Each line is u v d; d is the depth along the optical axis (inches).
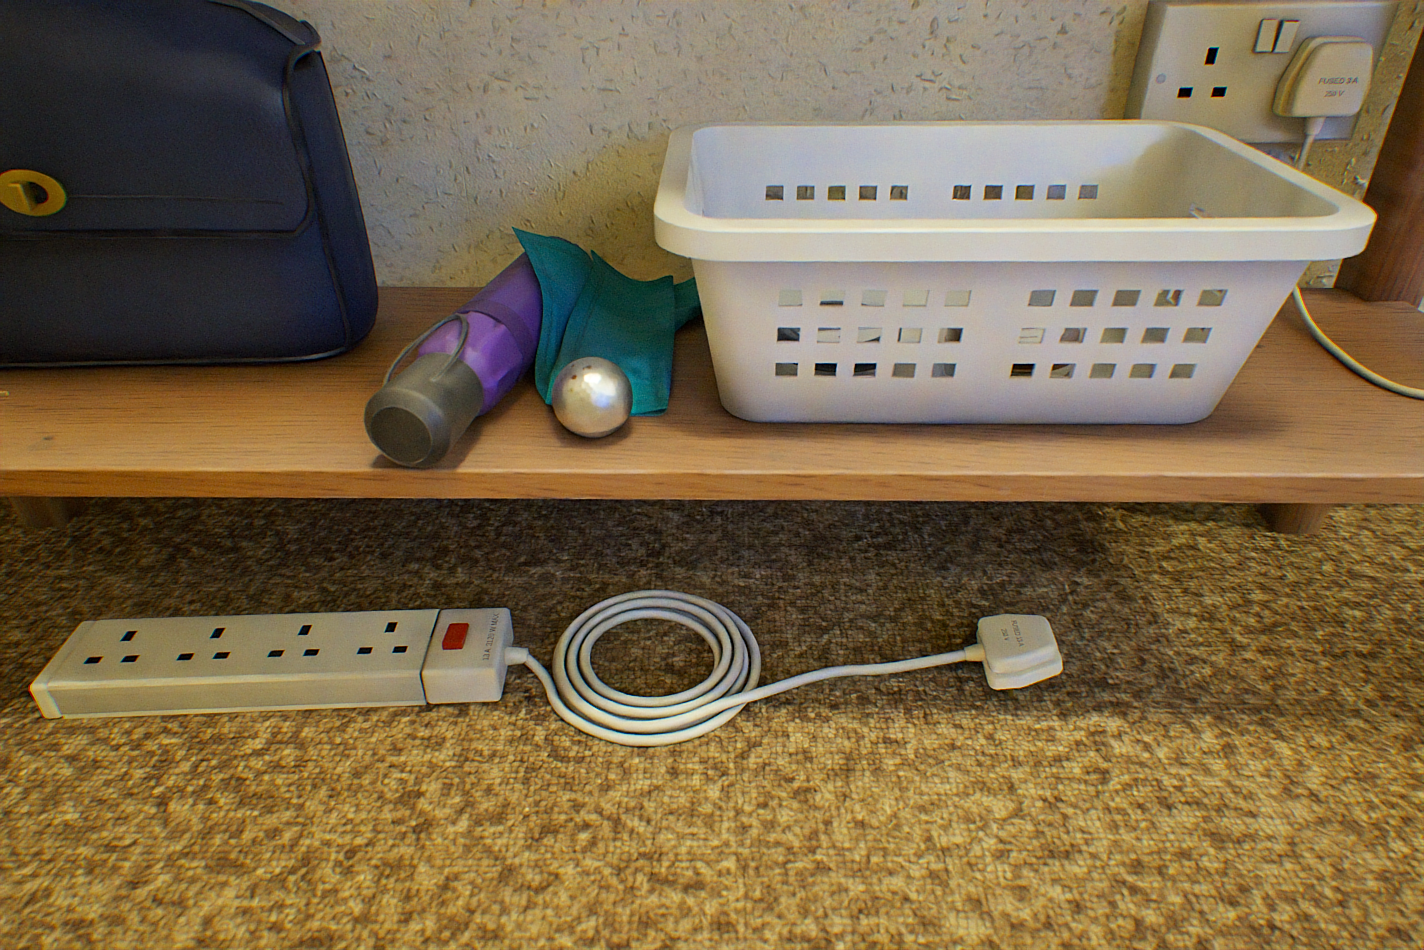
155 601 28.06
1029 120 27.23
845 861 20.59
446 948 18.96
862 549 30.18
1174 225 17.23
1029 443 20.08
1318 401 21.67
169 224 20.55
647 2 25.76
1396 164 25.50
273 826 21.40
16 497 30.67
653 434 20.41
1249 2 24.68
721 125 24.41
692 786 22.28
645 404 21.22
